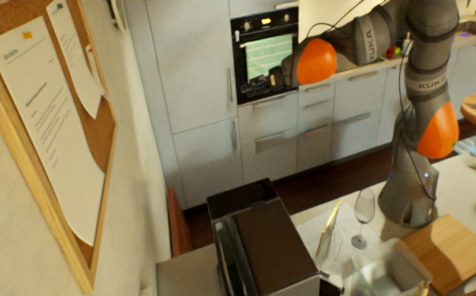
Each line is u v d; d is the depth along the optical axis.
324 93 2.668
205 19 2.089
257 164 2.779
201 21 2.087
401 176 1.258
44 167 0.421
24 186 0.384
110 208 0.755
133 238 0.952
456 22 0.861
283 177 3.035
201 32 2.119
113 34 1.299
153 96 2.210
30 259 0.368
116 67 1.222
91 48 0.789
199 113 2.382
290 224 0.912
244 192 1.047
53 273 0.416
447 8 0.847
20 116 0.387
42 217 0.414
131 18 1.945
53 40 0.551
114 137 0.874
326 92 2.670
